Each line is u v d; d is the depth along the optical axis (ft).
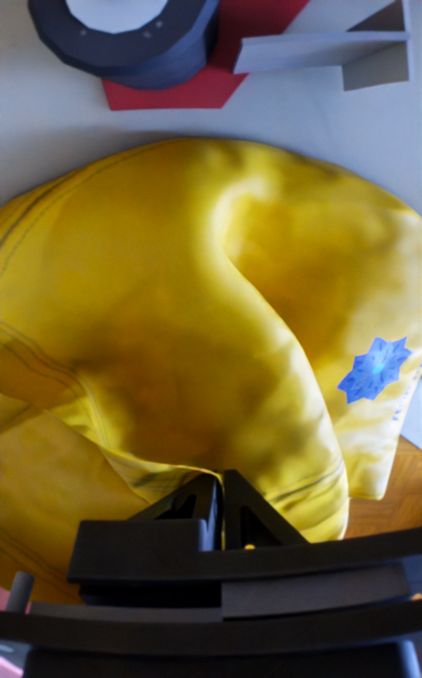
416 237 0.433
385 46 0.260
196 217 0.378
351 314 0.472
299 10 0.360
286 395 0.453
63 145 0.433
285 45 0.245
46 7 0.224
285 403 0.457
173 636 0.235
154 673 0.223
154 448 0.523
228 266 0.398
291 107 0.413
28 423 0.535
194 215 0.378
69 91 0.406
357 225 0.428
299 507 0.527
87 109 0.415
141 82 0.296
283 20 0.365
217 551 0.288
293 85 0.402
